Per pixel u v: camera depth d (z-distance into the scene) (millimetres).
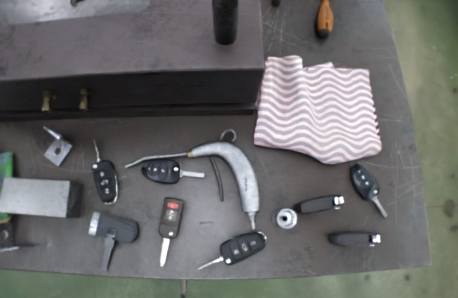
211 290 1066
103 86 355
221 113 468
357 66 504
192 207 441
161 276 415
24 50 331
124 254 422
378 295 1056
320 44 515
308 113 443
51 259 418
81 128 472
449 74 1310
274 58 486
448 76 1307
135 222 435
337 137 443
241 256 413
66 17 343
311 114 447
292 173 455
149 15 342
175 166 448
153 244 427
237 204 443
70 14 344
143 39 333
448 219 1130
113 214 437
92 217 421
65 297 1048
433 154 1204
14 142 465
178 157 460
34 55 329
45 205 395
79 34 336
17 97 373
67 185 403
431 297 1050
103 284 1065
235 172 436
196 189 448
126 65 324
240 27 337
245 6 346
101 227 418
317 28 507
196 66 323
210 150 443
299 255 424
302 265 420
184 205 442
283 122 448
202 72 329
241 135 470
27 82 330
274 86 472
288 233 432
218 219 437
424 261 419
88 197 443
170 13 343
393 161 460
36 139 467
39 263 415
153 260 421
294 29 523
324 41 517
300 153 463
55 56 328
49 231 428
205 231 432
